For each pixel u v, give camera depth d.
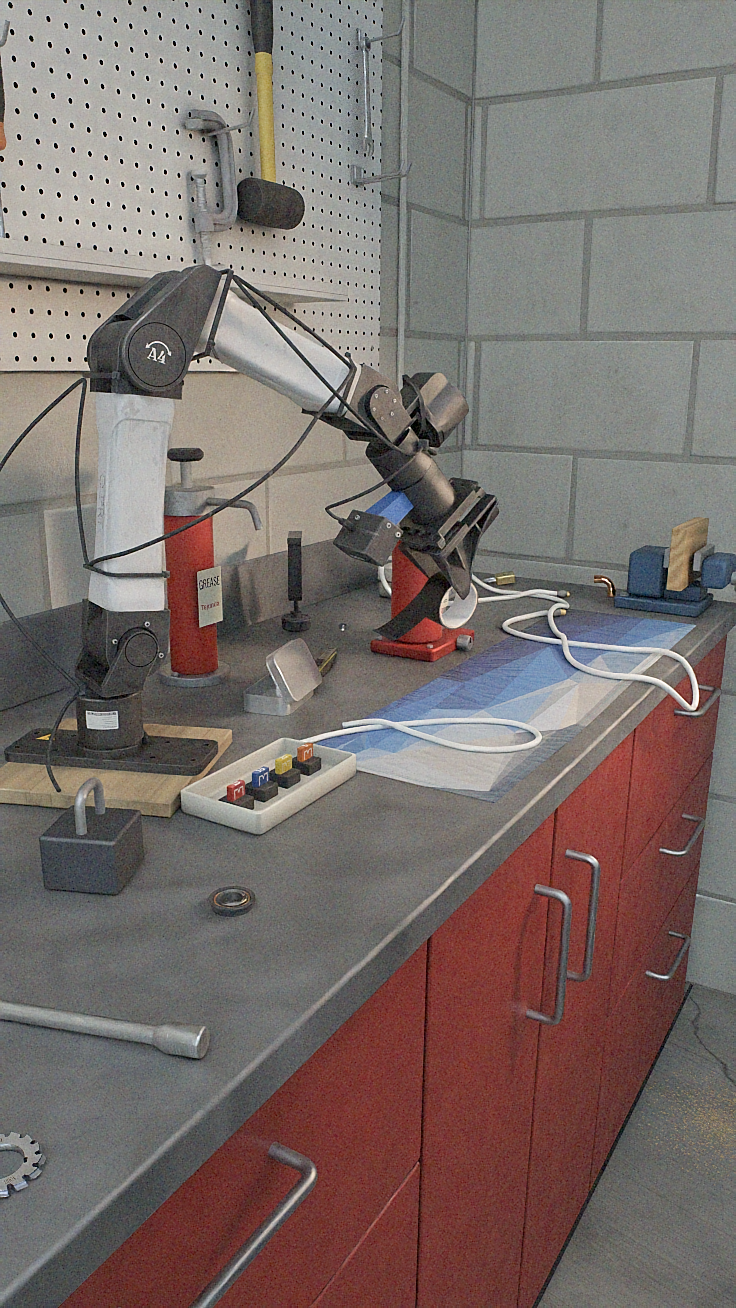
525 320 1.963
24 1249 0.431
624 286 1.847
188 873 0.766
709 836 2.024
